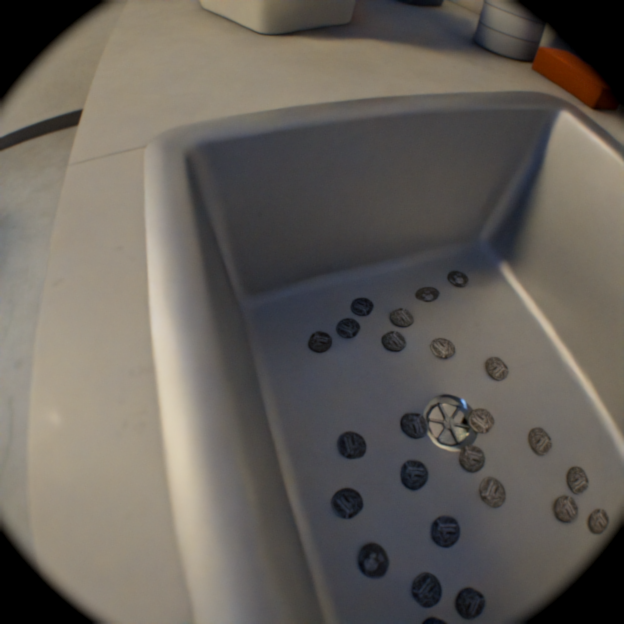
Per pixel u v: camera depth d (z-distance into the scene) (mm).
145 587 90
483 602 223
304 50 312
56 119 1862
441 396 321
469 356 343
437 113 252
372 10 419
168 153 205
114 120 234
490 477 277
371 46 326
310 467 283
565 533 250
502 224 390
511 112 269
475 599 225
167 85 266
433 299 372
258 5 310
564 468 281
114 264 157
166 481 108
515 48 325
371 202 313
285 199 279
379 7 433
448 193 335
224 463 110
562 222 311
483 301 381
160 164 199
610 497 263
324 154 254
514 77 304
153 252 159
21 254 1348
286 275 363
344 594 232
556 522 256
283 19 326
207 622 85
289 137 234
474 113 260
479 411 309
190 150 214
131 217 175
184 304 144
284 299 375
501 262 405
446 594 231
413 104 248
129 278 153
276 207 283
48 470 107
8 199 1560
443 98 258
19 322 1164
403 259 404
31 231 1425
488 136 285
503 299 383
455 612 223
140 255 160
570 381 328
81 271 155
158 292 147
